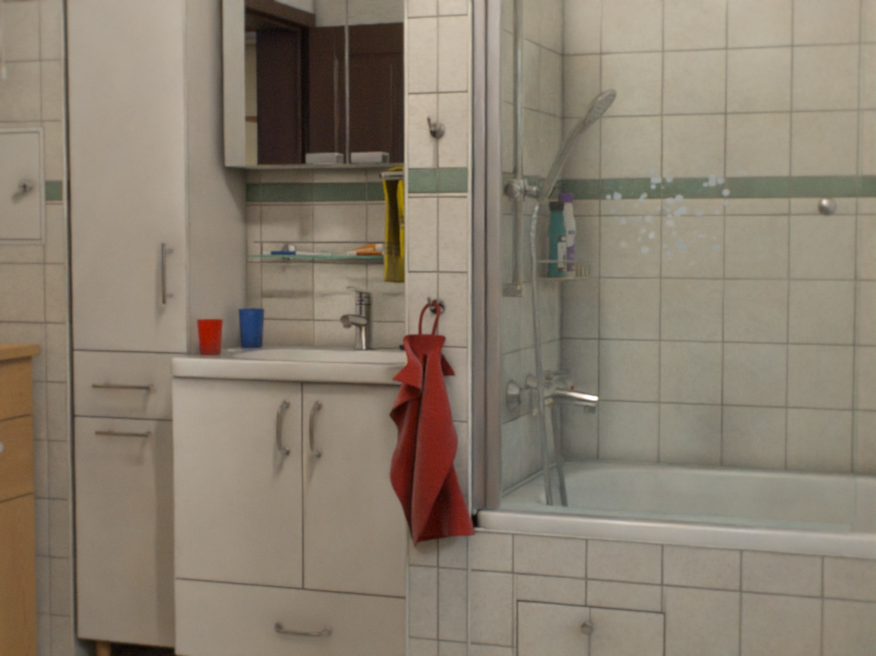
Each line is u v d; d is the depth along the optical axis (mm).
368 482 3445
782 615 2856
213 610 3601
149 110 3702
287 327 3984
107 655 3907
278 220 3973
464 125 3005
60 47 3775
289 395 3498
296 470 3504
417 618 3108
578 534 2979
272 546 3538
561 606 3002
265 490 3534
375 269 3889
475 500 3068
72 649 3878
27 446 3752
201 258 3770
